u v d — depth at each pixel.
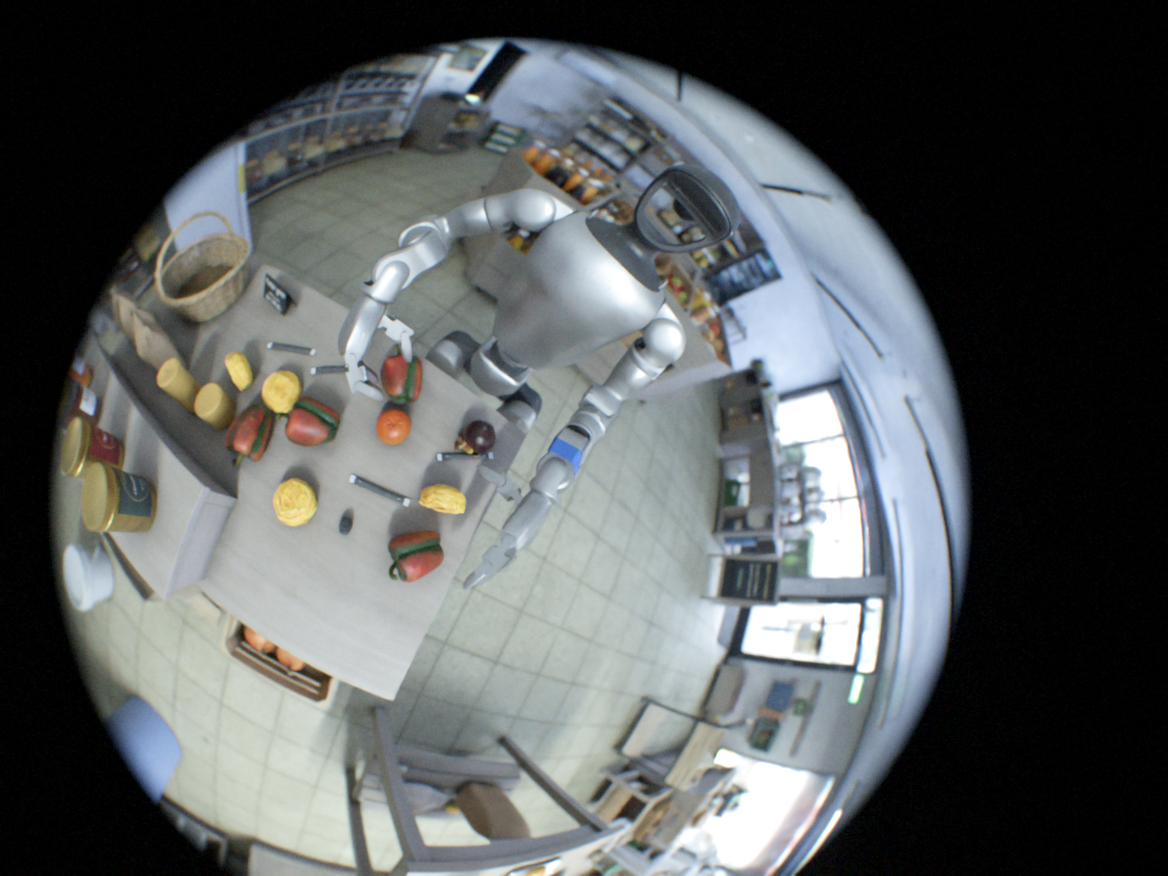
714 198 0.110
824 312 1.767
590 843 0.440
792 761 1.098
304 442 0.355
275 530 0.354
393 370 0.405
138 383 0.162
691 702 2.389
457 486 0.517
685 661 2.254
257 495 0.340
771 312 2.659
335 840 0.614
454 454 0.513
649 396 1.908
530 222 0.261
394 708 1.039
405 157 1.200
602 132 1.332
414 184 1.258
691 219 0.173
